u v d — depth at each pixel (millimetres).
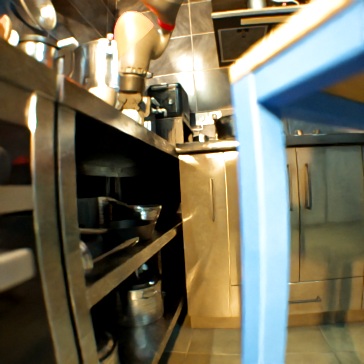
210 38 1599
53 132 330
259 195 172
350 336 871
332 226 927
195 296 1039
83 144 807
